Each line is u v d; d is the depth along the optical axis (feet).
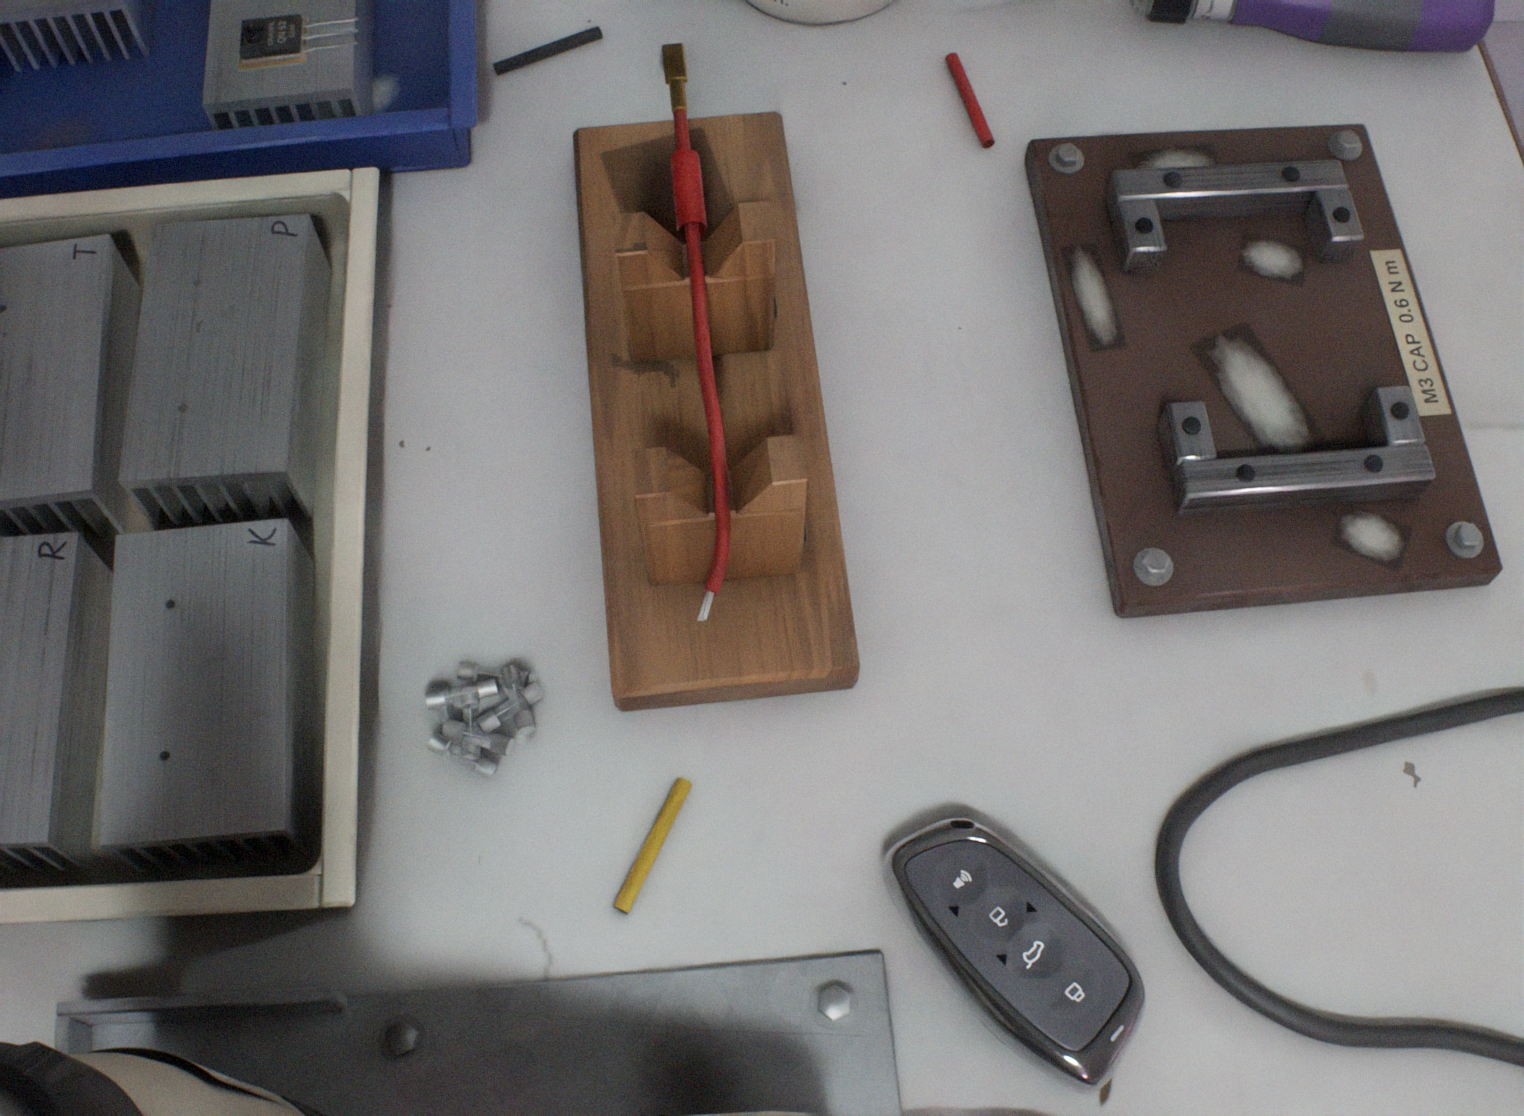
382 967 1.419
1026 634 1.556
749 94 1.826
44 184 1.714
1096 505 1.599
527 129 1.804
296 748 1.426
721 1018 1.394
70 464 1.500
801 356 1.621
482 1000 1.398
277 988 1.409
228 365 1.545
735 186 1.708
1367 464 1.535
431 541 1.592
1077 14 1.883
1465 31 1.807
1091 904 1.448
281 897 1.345
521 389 1.664
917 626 1.559
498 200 1.763
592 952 1.427
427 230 1.746
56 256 1.599
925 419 1.653
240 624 1.434
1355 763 1.503
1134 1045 1.395
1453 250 1.749
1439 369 1.639
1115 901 1.449
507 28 1.867
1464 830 1.476
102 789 1.369
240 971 1.415
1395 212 1.769
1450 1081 1.380
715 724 1.516
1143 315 1.661
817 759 1.503
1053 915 1.397
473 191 1.768
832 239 1.744
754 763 1.501
